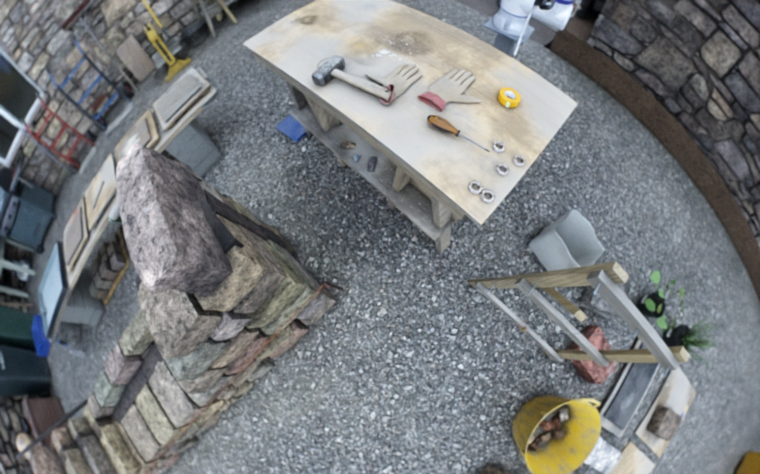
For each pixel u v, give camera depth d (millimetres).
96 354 1111
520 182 1460
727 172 1095
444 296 1285
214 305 579
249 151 1567
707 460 676
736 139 885
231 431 1052
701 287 1204
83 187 1595
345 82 758
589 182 1459
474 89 741
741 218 1104
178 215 470
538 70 1764
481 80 754
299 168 1513
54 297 810
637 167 1499
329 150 1543
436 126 673
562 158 1508
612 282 429
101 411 617
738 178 1018
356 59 793
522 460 996
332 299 1231
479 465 1006
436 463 1020
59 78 990
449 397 1133
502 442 1043
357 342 1225
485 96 732
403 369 1182
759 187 834
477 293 1284
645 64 1262
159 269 379
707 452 712
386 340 1224
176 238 421
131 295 1276
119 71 1732
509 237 1357
